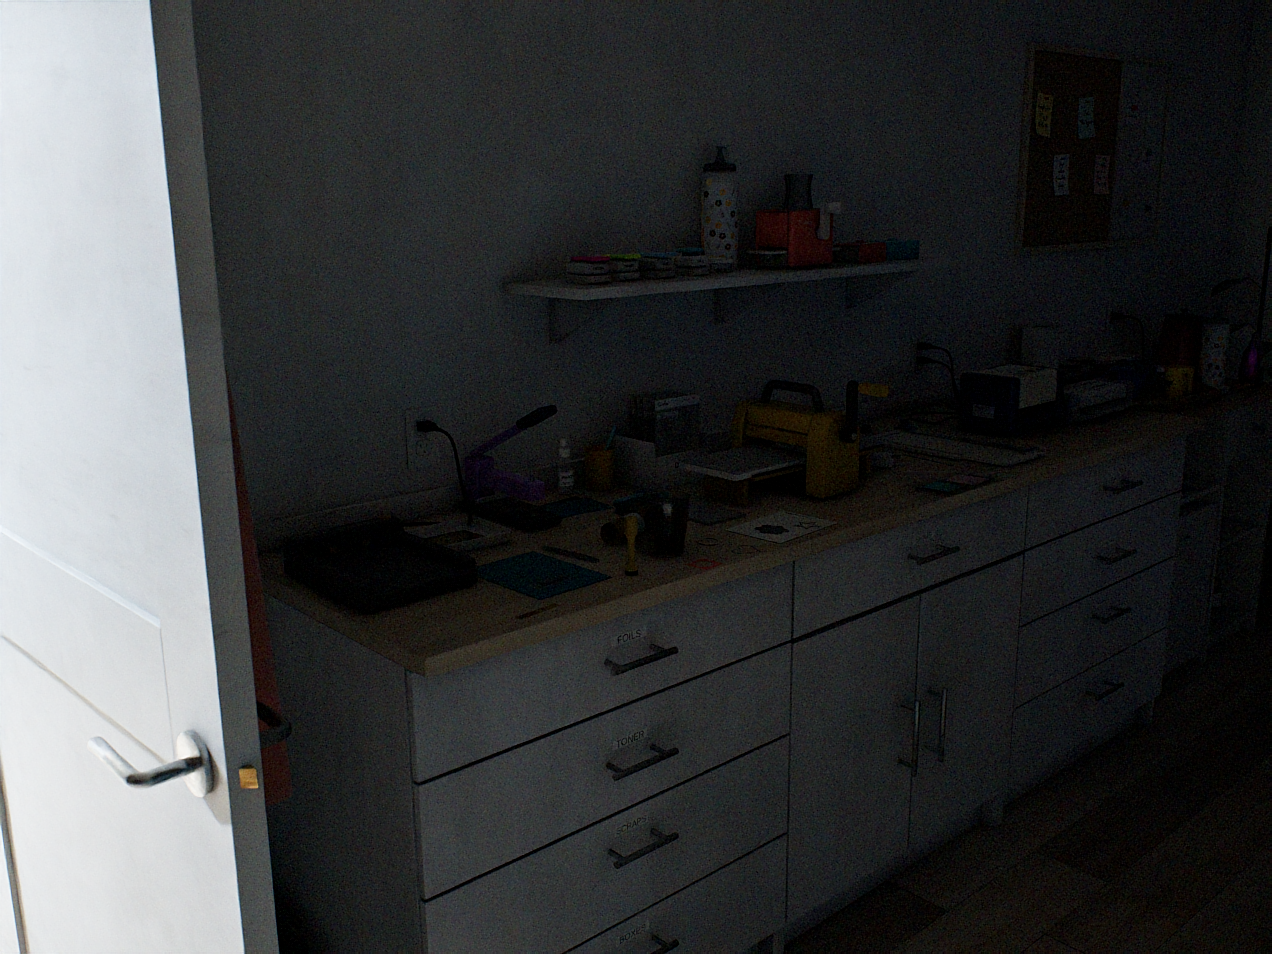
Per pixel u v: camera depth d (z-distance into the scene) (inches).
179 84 38.11
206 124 75.10
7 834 69.34
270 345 80.43
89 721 54.89
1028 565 107.77
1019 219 138.60
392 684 66.12
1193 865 106.88
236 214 77.36
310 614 72.50
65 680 55.31
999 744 109.81
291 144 79.03
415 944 69.34
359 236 83.46
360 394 85.61
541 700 71.09
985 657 105.40
